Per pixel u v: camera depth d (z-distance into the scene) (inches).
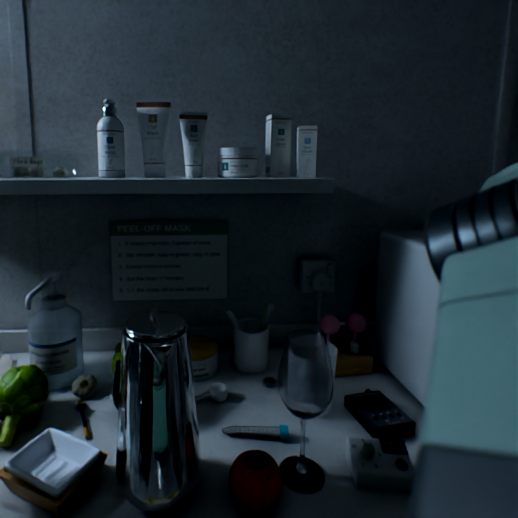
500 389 6.95
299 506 20.16
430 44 35.39
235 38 34.44
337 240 37.61
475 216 10.36
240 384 31.54
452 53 35.60
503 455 6.16
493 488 5.93
